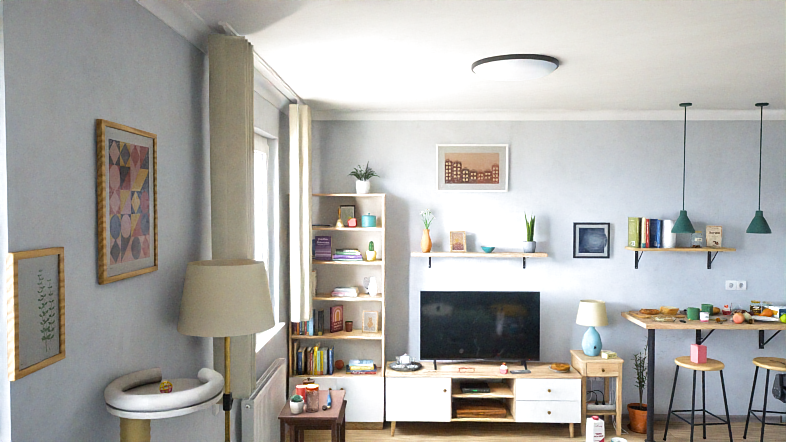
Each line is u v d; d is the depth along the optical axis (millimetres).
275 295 4492
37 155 1537
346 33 2769
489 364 4959
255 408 3382
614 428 4906
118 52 1969
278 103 4379
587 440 3283
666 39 2863
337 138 5045
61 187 1644
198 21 2549
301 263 4511
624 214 5034
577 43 2933
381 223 5052
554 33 2762
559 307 5067
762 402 5070
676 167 5015
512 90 4137
